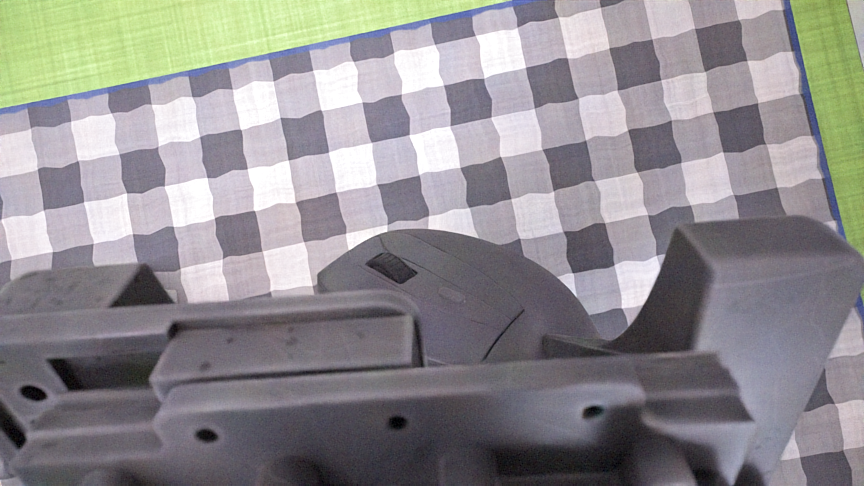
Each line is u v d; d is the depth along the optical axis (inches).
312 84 12.57
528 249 12.21
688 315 2.91
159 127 12.63
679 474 2.09
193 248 12.46
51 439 2.41
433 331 6.37
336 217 12.39
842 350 11.90
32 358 2.59
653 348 3.45
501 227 12.26
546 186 12.28
